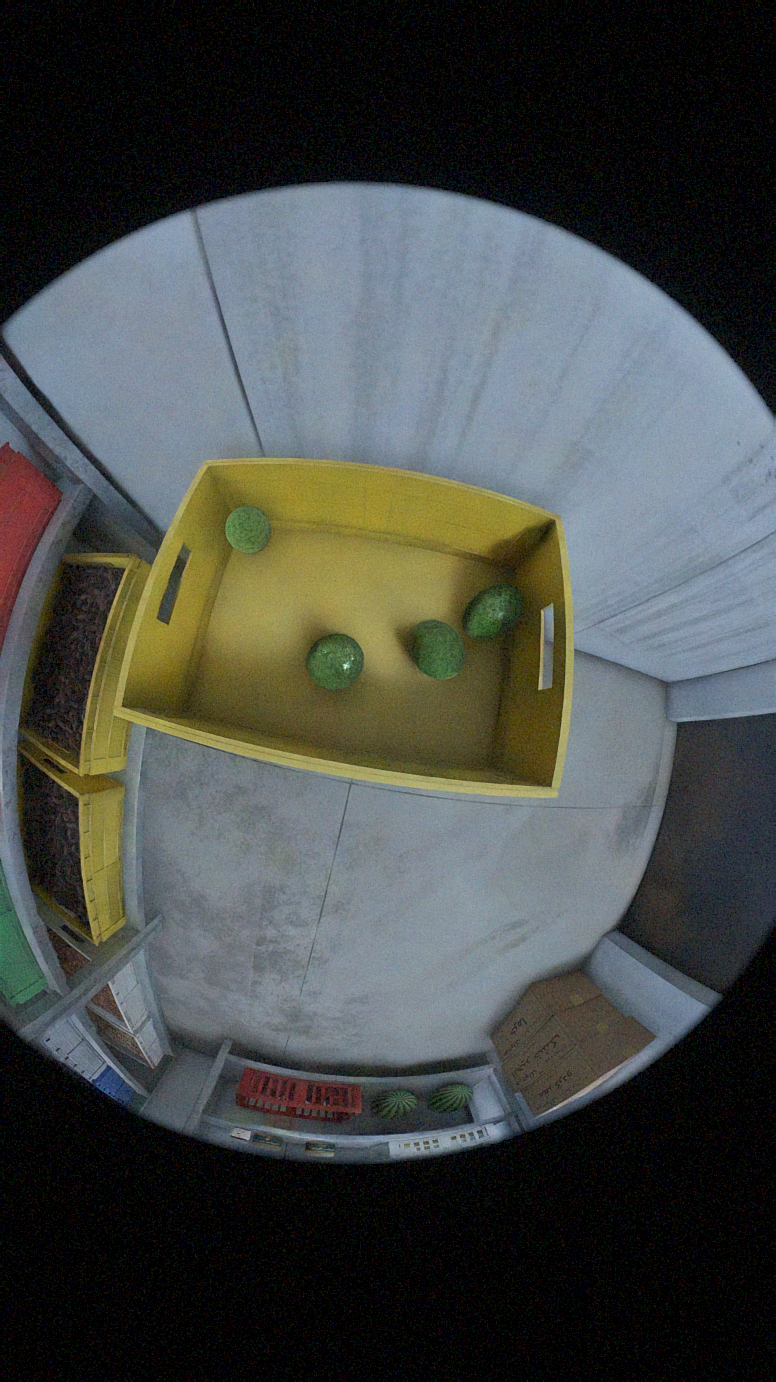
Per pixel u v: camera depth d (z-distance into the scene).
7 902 0.166
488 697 0.442
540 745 0.313
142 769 0.634
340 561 0.476
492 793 0.266
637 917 0.559
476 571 0.474
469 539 0.429
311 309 0.133
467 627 0.423
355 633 0.457
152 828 0.730
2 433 0.149
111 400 0.211
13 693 0.257
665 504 0.211
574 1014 0.343
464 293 0.091
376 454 0.336
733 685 0.433
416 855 0.725
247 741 0.289
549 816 0.732
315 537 0.483
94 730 0.499
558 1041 0.257
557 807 0.736
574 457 0.234
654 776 0.735
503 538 0.400
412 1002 0.622
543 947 0.645
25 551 0.254
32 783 0.478
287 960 0.663
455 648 0.365
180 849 0.722
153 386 0.210
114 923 0.482
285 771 0.762
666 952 0.294
